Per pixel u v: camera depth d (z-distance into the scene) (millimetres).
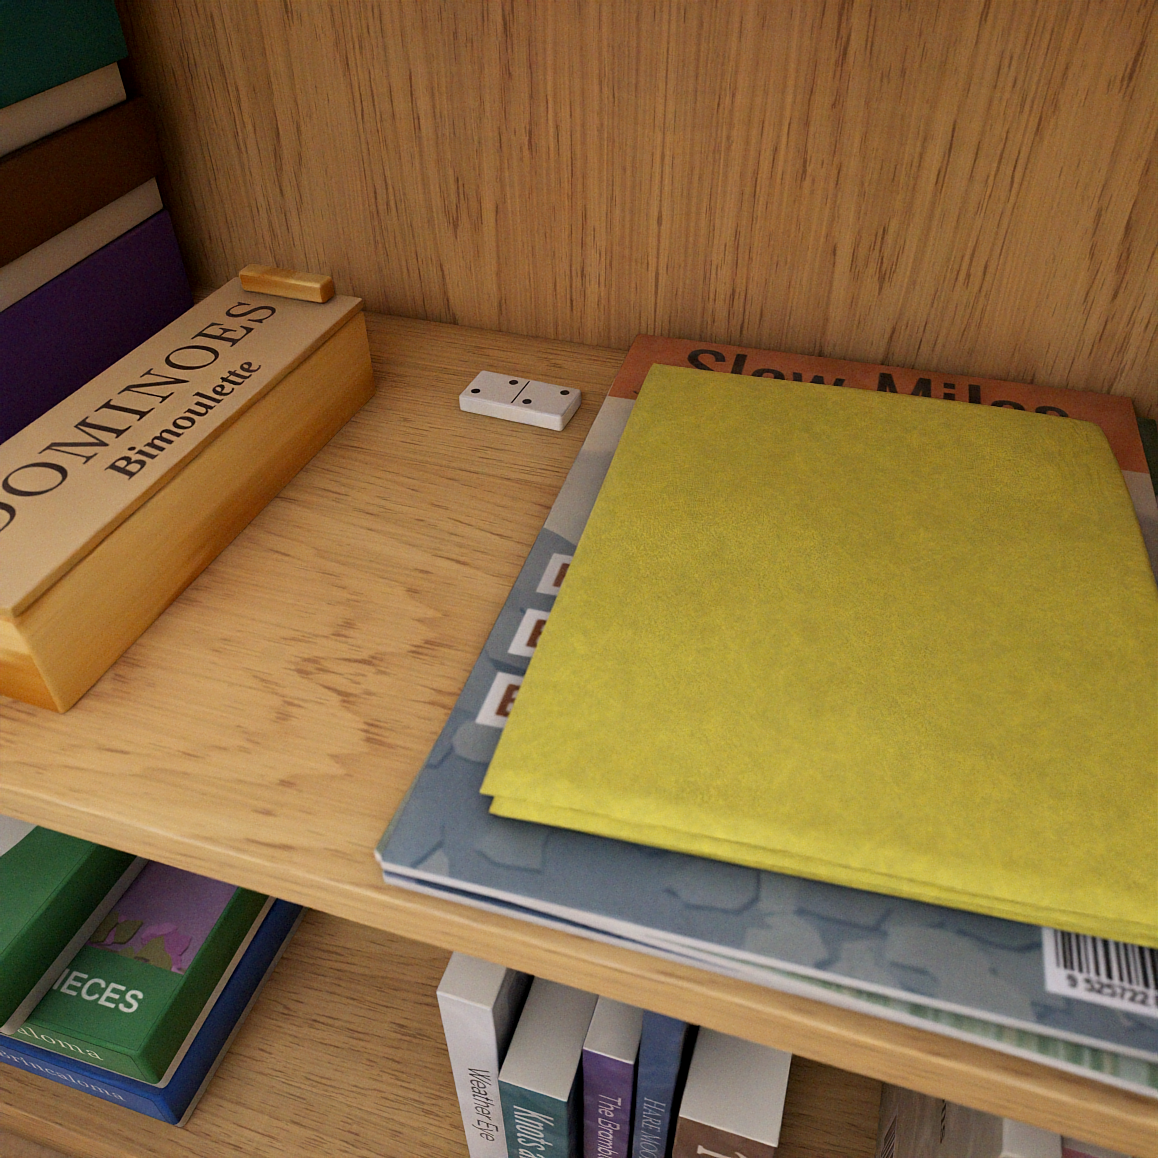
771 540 335
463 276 480
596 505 345
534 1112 388
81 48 406
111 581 314
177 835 276
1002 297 411
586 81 406
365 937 613
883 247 413
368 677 320
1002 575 320
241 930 535
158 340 392
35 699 307
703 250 436
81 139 416
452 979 368
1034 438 375
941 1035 235
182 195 499
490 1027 369
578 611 306
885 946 235
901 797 256
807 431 383
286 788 288
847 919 241
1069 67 354
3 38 372
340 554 365
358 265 494
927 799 256
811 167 401
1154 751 263
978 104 370
